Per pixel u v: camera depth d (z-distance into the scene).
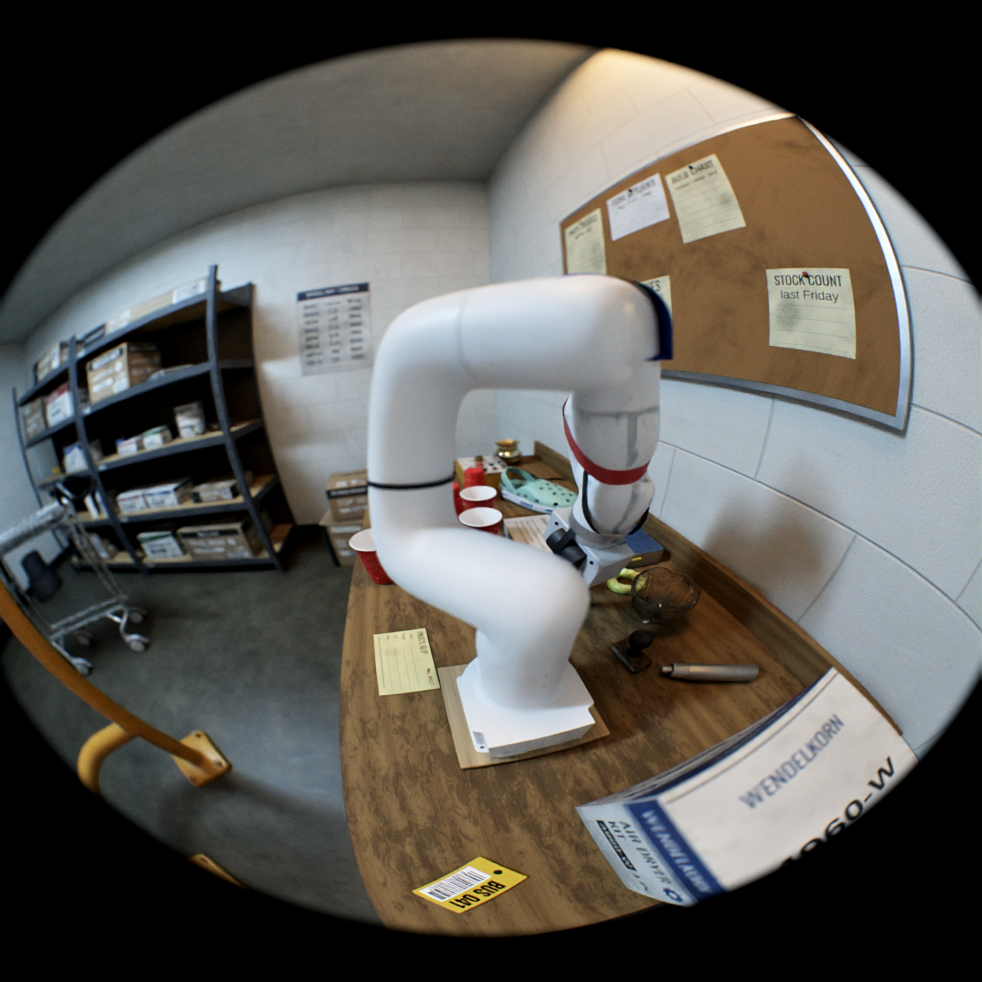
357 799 0.178
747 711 0.250
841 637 0.233
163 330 1.128
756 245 0.241
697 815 0.053
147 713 0.507
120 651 0.751
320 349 1.558
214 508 1.369
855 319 0.166
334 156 0.657
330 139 0.486
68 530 1.368
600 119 0.263
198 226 0.838
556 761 0.245
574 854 0.104
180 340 1.232
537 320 0.136
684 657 0.375
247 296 1.254
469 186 1.198
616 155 0.350
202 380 1.408
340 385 1.691
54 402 0.705
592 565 0.385
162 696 0.639
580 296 0.125
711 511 0.524
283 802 0.395
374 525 0.240
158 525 1.476
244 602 1.361
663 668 0.345
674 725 0.266
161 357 1.176
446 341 0.169
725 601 0.456
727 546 0.488
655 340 0.203
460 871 0.084
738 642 0.376
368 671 0.382
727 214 0.245
